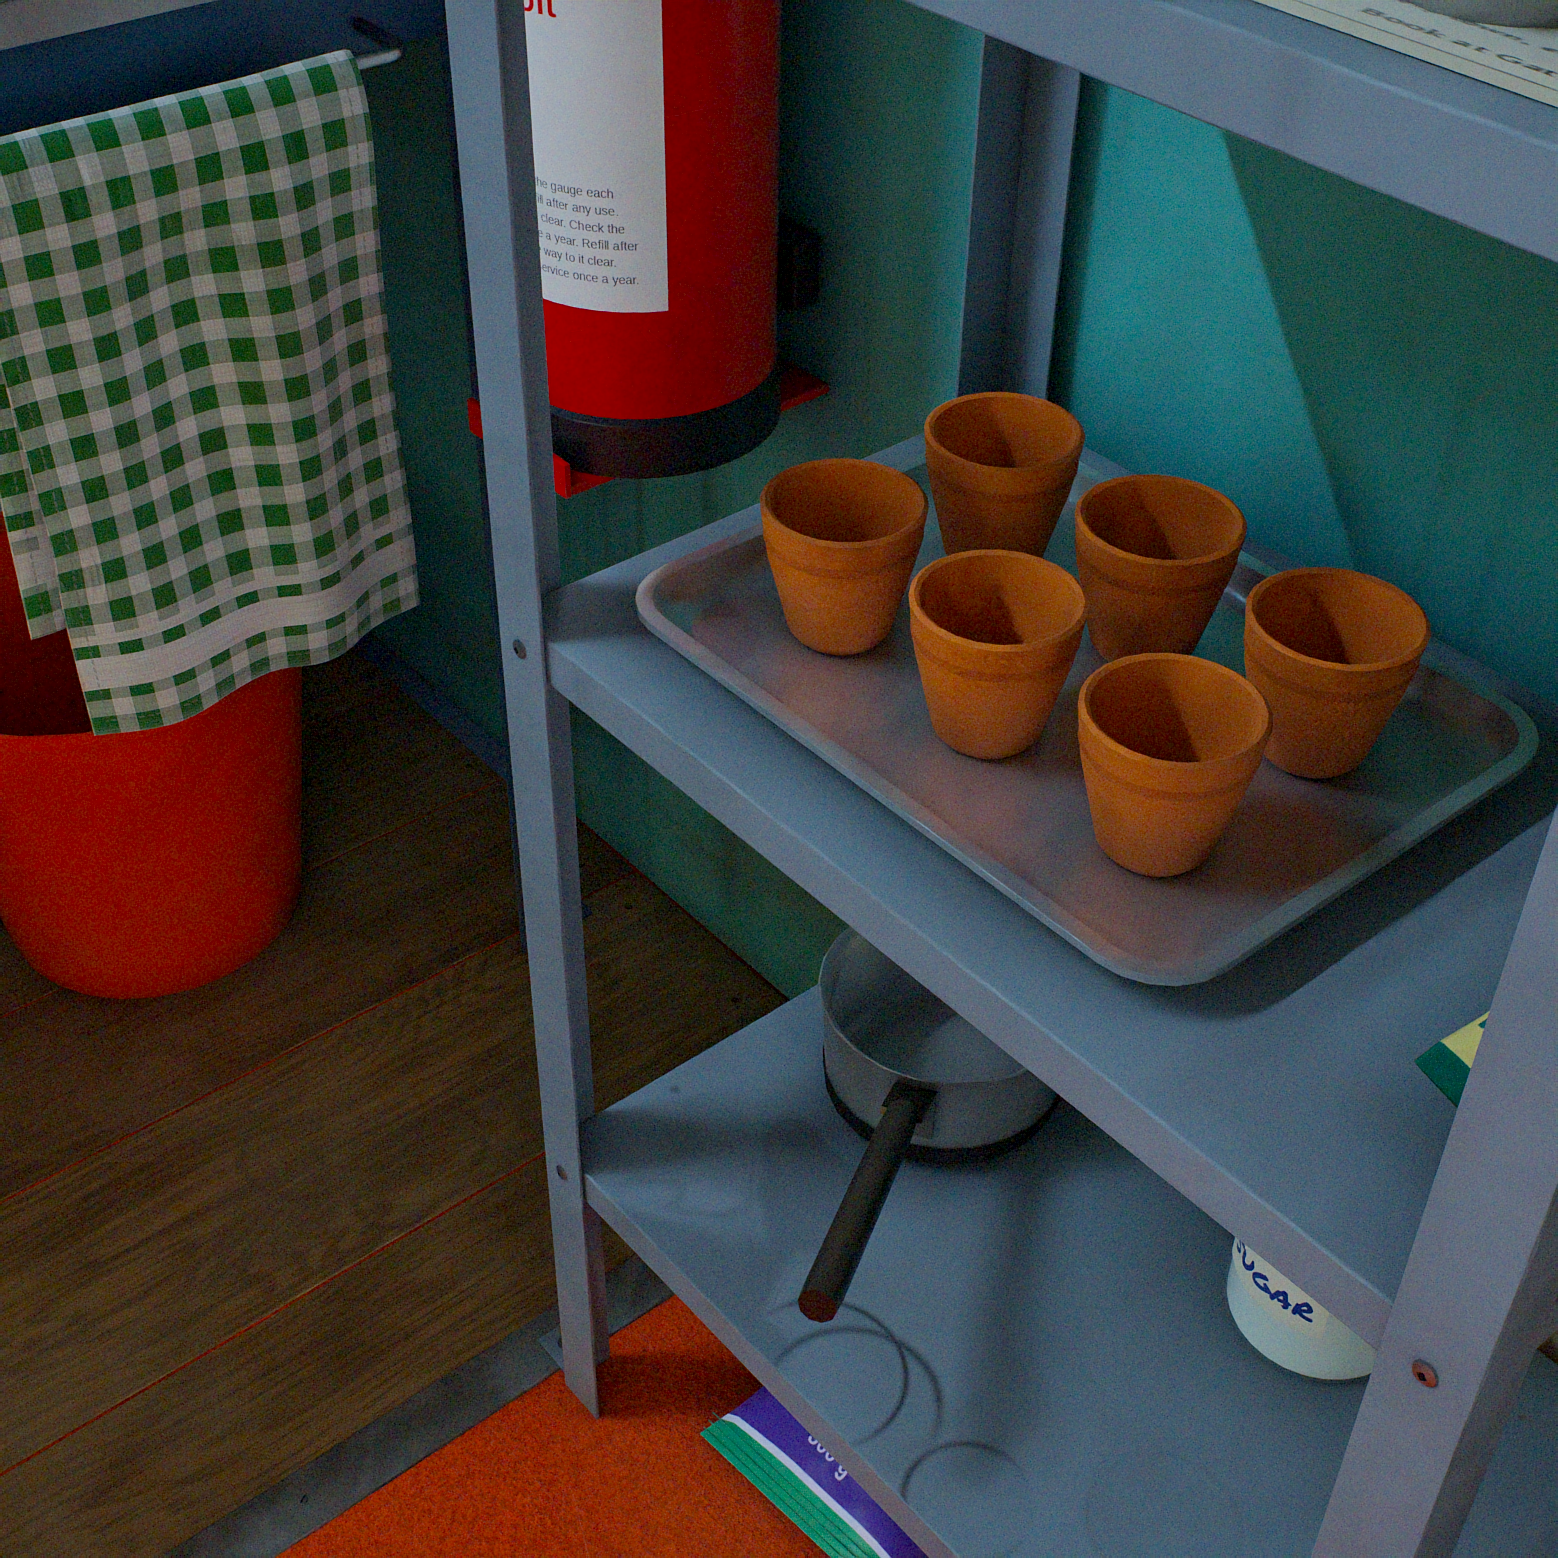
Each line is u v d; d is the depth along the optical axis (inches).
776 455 48.39
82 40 38.34
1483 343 32.28
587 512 56.43
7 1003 58.30
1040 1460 37.77
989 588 31.99
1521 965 20.41
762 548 35.66
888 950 29.84
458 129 29.66
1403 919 29.34
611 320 40.26
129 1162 53.94
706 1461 47.46
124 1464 47.16
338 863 63.02
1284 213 34.23
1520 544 33.26
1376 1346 24.80
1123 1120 26.99
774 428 43.97
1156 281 37.02
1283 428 36.12
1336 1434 38.27
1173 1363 39.42
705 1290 40.57
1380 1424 25.16
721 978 59.44
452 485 62.15
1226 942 27.91
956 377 39.75
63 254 37.54
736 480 50.12
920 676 31.46
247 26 40.29
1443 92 17.58
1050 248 38.07
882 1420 38.37
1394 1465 25.28
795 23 41.74
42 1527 45.92
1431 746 32.22
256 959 59.78
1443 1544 26.47
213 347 40.94
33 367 38.37
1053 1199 42.43
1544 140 16.83
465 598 64.63
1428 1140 26.19
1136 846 29.18
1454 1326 23.37
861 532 34.27
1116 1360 39.45
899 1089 41.04
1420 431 33.88
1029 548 35.04
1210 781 27.96
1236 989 28.22
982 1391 38.88
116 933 56.31
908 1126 39.52
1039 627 31.95
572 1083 41.00
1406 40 18.48
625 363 40.83
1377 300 33.50
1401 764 31.86
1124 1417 38.49
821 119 42.31
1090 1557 36.31
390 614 47.47
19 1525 45.95
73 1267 51.35
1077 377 39.57
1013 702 30.56
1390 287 33.20
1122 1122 27.03
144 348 39.75
